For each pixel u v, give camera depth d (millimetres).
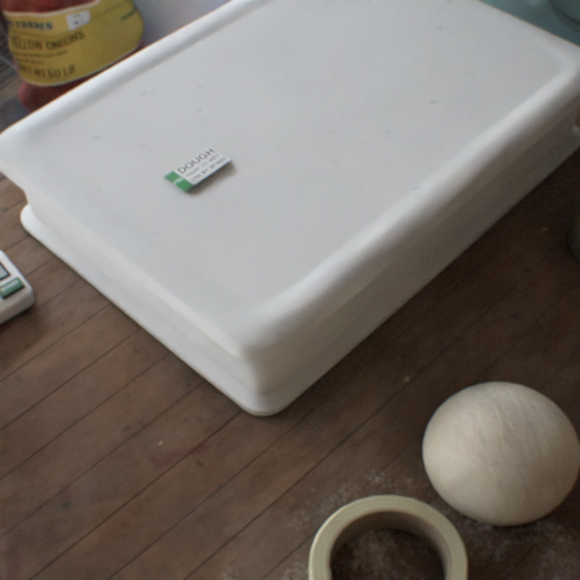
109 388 714
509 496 595
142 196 729
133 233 699
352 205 713
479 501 602
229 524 632
